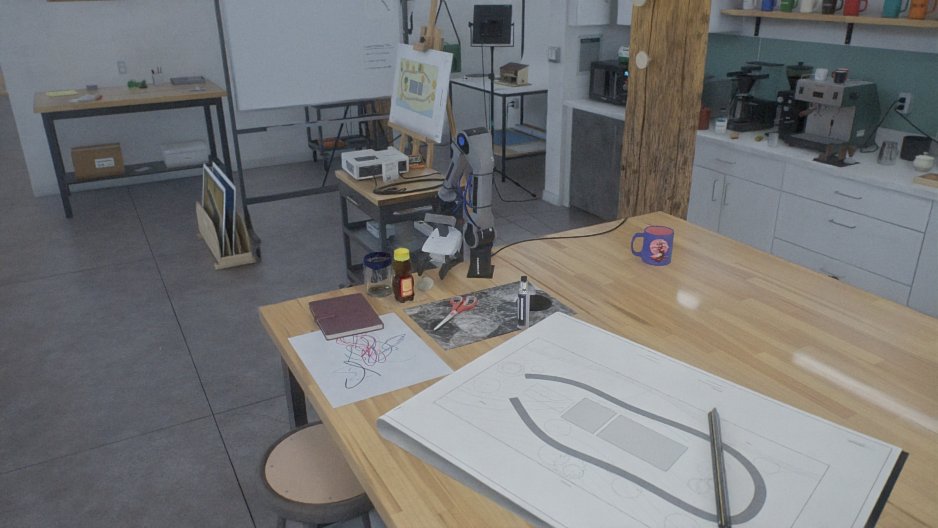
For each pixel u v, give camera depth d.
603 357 1.618
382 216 3.457
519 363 1.580
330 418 1.468
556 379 1.528
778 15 4.195
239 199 6.117
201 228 5.163
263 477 1.650
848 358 1.667
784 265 2.184
